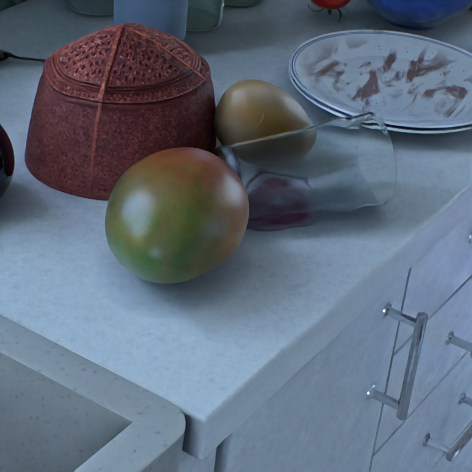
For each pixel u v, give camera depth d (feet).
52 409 3.161
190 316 3.404
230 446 3.426
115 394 3.088
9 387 3.220
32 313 3.347
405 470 5.018
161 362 3.229
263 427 3.574
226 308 3.450
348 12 5.263
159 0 4.546
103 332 3.309
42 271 3.510
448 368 5.000
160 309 3.417
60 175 3.848
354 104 4.450
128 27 3.833
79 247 3.627
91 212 3.787
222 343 3.319
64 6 5.033
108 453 2.913
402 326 4.306
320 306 3.500
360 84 4.604
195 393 3.141
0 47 4.666
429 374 4.803
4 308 3.353
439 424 5.201
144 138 3.803
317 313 3.471
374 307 3.994
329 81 4.584
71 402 3.111
